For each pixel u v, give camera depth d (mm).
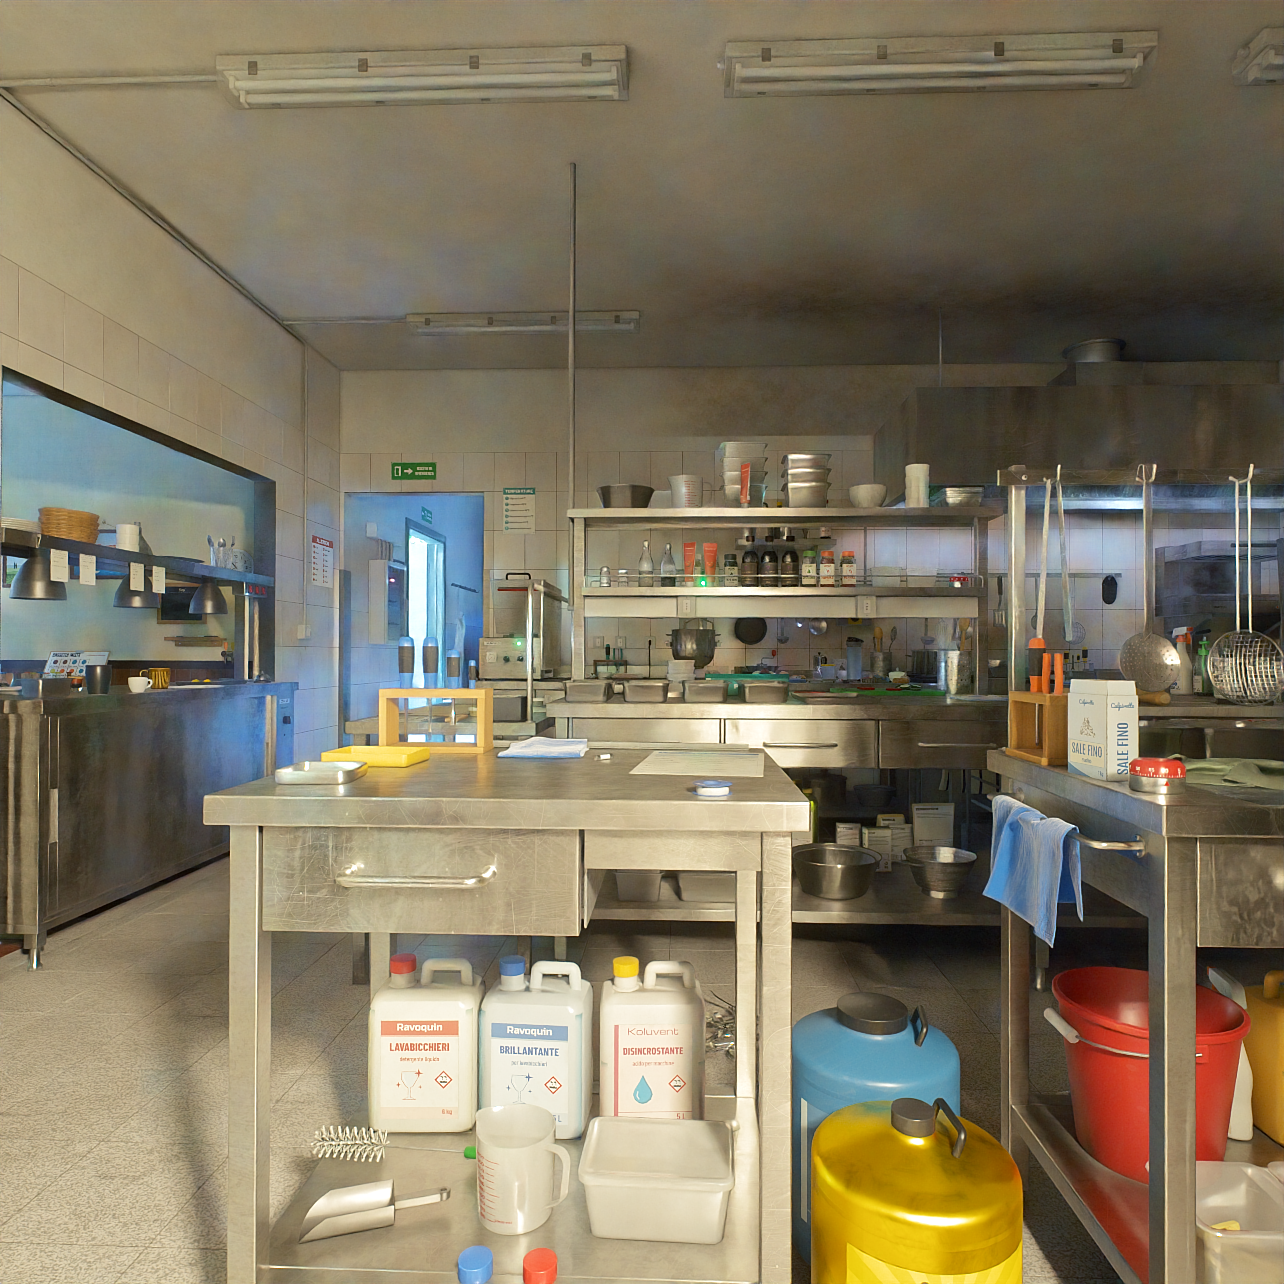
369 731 2603
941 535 5197
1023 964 1571
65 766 2827
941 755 2588
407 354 5066
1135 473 1569
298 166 3111
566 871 1100
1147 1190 1318
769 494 5243
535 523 5302
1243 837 1065
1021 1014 1571
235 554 5808
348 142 2963
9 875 2704
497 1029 1455
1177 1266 1061
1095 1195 1306
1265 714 2537
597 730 2632
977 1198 1081
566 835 1100
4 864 2705
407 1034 1462
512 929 1102
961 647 3286
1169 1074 1063
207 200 3347
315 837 1114
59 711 2765
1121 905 2689
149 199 3341
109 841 3046
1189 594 5027
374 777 1245
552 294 4212
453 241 3673
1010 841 1385
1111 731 1237
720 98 2722
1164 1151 1065
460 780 1218
